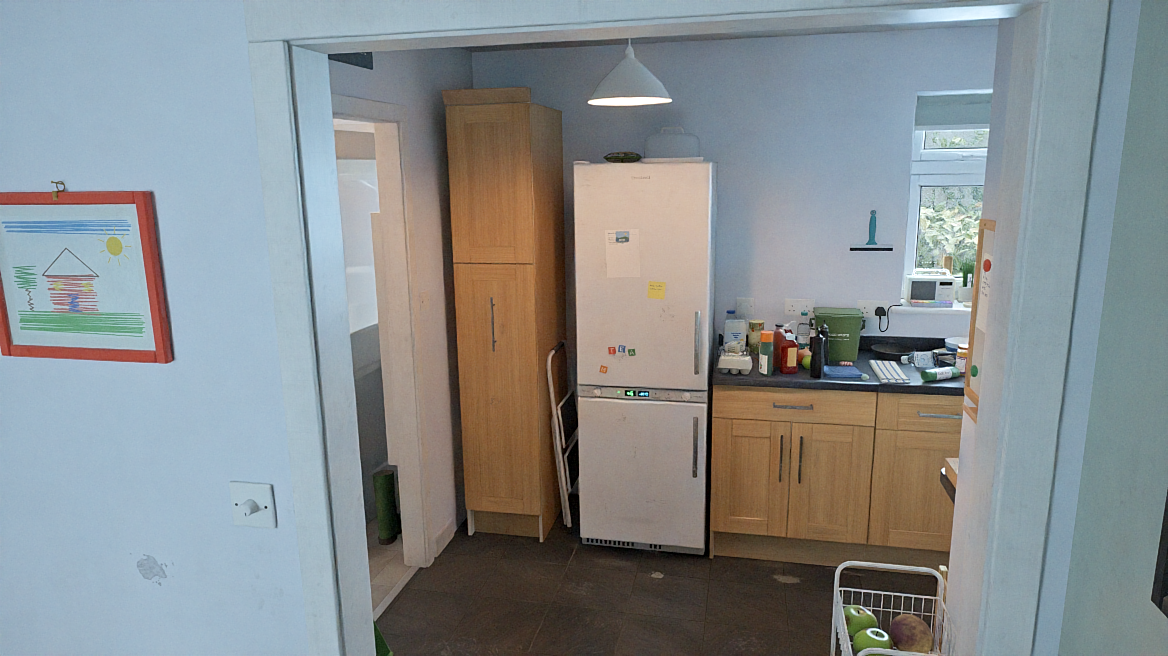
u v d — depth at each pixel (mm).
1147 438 873
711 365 3709
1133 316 913
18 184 1329
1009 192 1037
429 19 1097
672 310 3303
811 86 3596
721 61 3661
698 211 3192
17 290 1366
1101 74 941
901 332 3735
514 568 3515
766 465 3409
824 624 3050
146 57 1224
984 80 3433
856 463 3314
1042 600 1088
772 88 3636
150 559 1438
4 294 1375
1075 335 1008
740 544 3562
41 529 1484
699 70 3692
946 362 3523
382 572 3499
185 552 1416
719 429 3418
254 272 1262
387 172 3175
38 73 1274
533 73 3870
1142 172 902
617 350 3395
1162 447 842
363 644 1442
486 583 3392
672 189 3197
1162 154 859
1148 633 859
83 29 1239
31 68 1275
